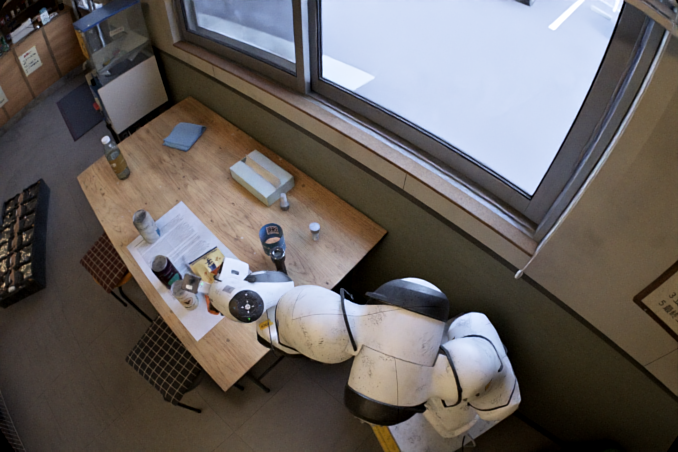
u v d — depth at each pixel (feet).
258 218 3.838
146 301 5.631
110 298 5.598
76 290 5.616
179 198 3.986
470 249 3.070
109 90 4.589
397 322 1.453
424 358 1.418
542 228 2.456
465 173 2.919
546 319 2.846
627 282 1.931
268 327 2.457
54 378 4.489
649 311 1.809
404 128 3.089
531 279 2.711
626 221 1.722
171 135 4.592
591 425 3.206
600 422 3.026
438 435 2.841
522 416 4.403
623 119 1.493
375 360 1.427
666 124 1.187
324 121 3.315
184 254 3.550
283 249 3.106
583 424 3.332
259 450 4.325
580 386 2.983
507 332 3.423
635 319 2.005
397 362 1.393
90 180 4.172
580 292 2.356
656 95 1.153
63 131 8.579
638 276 1.825
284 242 3.358
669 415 1.999
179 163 4.322
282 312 1.765
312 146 3.808
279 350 2.205
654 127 1.262
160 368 3.532
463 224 2.939
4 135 8.888
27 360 4.557
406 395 1.386
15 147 8.351
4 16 8.895
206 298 3.091
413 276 4.080
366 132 3.233
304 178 4.176
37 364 4.565
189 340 3.016
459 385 1.397
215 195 4.016
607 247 1.945
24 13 9.964
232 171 4.040
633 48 1.264
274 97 3.689
